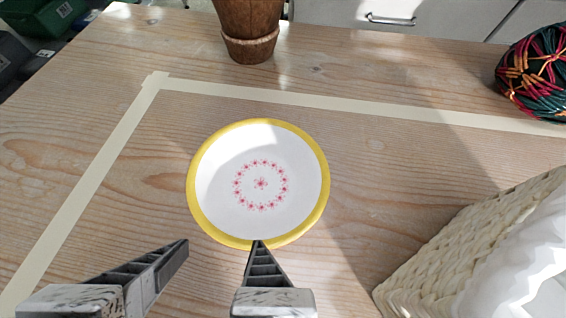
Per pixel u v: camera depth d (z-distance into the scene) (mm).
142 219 332
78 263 301
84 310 69
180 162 381
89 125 418
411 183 368
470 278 141
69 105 442
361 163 386
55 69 495
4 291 283
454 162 390
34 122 420
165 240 317
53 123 419
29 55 1219
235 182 358
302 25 600
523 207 204
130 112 436
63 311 68
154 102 450
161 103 449
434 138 416
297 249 314
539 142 415
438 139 415
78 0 1431
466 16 596
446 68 518
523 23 590
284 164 376
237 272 298
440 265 214
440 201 353
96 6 1538
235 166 372
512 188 287
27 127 414
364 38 574
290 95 466
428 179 373
